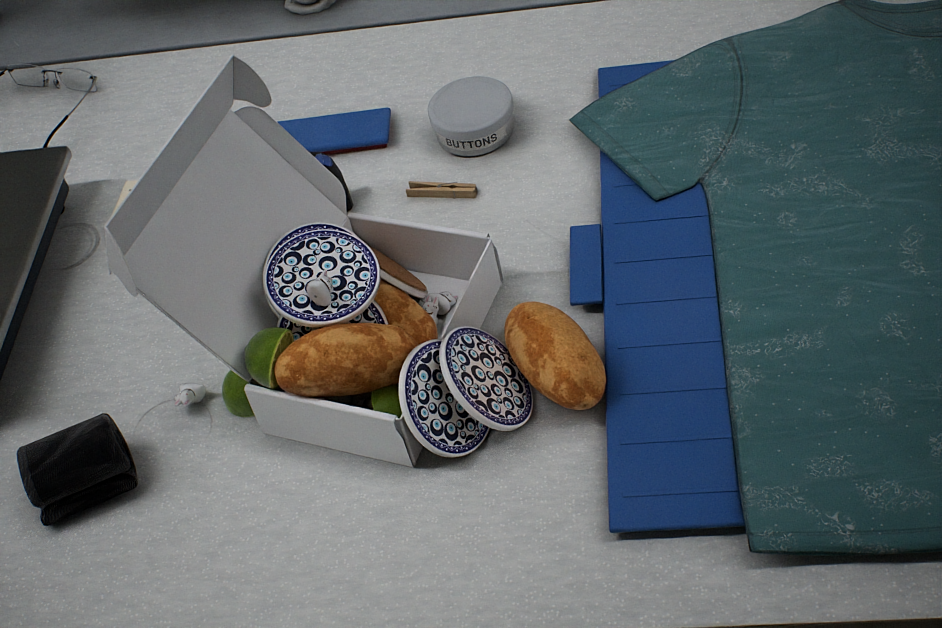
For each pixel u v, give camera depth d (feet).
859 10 4.729
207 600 3.612
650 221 4.205
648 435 3.662
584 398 3.707
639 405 3.735
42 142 5.121
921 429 3.504
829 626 3.265
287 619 3.529
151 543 3.771
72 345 4.356
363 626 3.475
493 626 3.409
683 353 3.831
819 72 4.509
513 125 4.677
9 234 4.443
